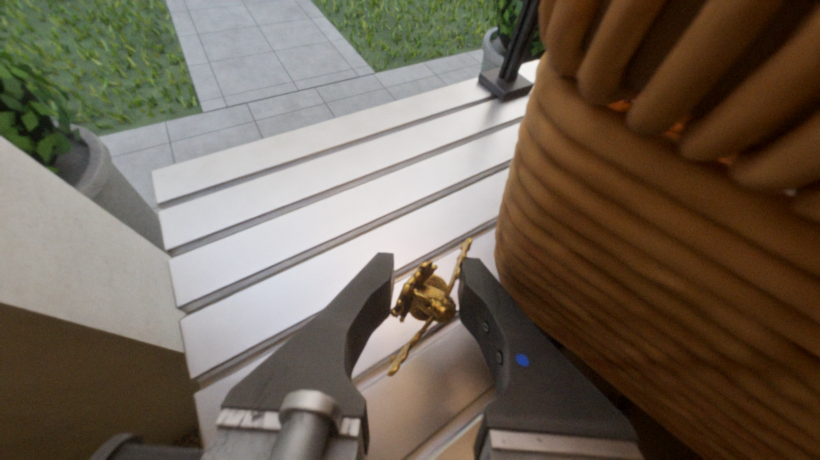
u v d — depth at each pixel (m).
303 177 0.294
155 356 0.419
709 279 0.073
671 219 0.069
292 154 0.311
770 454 0.104
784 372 0.078
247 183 0.284
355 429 0.078
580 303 0.122
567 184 0.085
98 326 0.319
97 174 0.682
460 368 0.208
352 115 0.357
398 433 0.183
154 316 0.422
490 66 1.252
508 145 0.352
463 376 0.205
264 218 0.270
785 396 0.081
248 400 0.083
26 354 0.292
